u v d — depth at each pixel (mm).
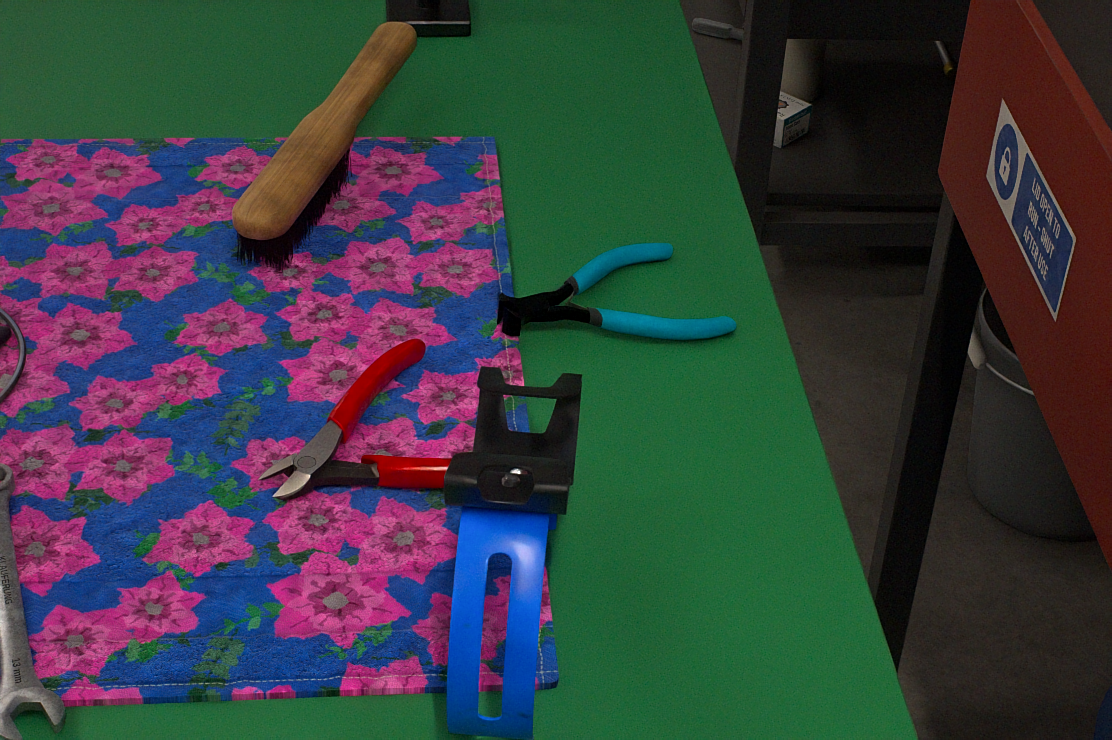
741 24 3020
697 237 1107
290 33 1301
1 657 792
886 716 800
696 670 817
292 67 1260
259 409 947
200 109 1207
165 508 882
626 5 1362
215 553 858
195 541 864
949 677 2078
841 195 2599
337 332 1005
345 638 818
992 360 2197
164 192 1114
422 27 1301
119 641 810
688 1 3082
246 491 895
